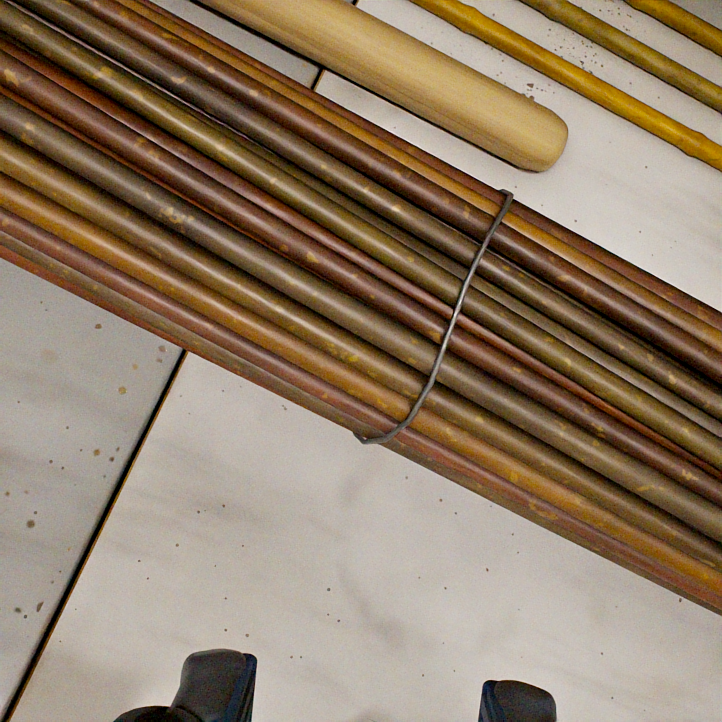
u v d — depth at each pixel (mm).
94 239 297
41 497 353
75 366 365
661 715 388
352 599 367
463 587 379
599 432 310
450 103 395
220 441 367
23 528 349
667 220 435
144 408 368
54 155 287
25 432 356
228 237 293
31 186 291
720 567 327
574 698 381
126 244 299
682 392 314
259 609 358
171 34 304
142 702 342
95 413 363
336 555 369
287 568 364
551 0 433
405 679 366
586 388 309
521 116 397
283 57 411
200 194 291
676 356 321
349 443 379
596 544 340
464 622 376
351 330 301
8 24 285
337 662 361
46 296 367
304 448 374
